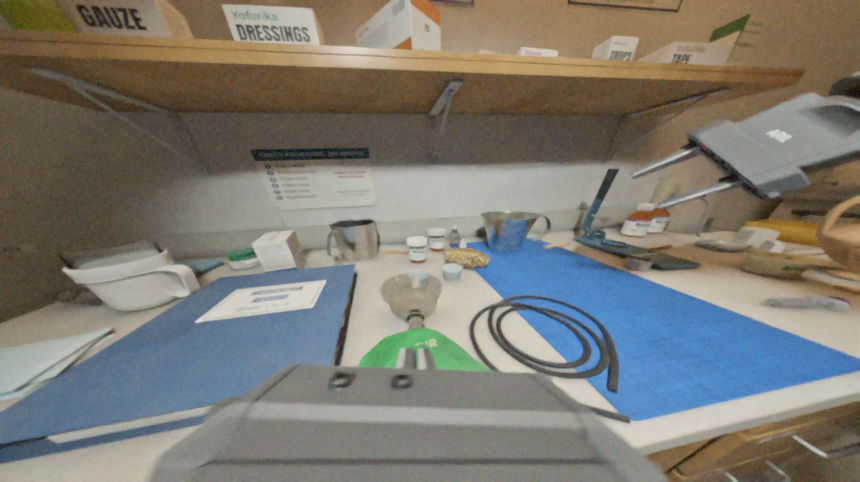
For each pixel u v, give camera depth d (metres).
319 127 0.528
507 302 0.323
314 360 0.210
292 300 0.320
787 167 0.183
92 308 0.370
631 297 0.344
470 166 0.633
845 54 0.653
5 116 0.435
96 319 0.338
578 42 0.530
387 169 0.600
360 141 0.557
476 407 0.052
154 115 0.470
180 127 0.480
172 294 0.372
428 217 0.690
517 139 0.618
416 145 0.583
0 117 0.434
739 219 0.928
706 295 0.344
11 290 0.594
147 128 0.478
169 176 0.527
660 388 0.198
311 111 0.495
